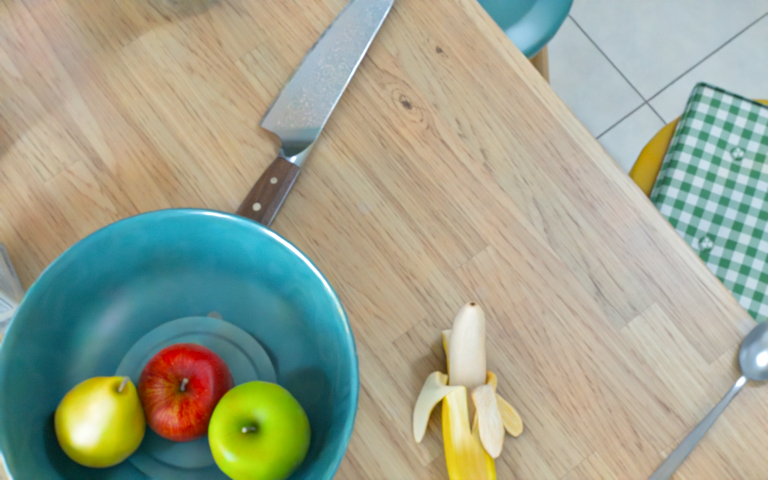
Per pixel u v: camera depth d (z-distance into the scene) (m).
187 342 0.890
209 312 0.892
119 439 0.790
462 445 0.838
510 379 0.890
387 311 0.908
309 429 0.810
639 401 0.886
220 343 0.890
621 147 1.936
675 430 0.878
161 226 0.844
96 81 0.971
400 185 0.942
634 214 0.935
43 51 0.980
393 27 0.990
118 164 0.947
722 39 2.003
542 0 1.291
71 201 0.936
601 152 0.953
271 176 0.921
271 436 0.773
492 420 0.828
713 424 0.880
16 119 0.959
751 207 1.181
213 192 0.939
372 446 0.873
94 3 0.995
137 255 0.860
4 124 0.958
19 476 0.776
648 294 0.913
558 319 0.906
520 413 0.882
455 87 0.971
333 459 0.782
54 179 0.942
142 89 0.969
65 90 0.968
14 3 0.995
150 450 0.863
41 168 0.945
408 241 0.927
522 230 0.930
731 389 0.876
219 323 0.893
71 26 0.988
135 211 0.933
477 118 0.962
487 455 0.837
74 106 0.964
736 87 1.973
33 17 0.991
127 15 0.992
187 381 0.808
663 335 0.903
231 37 0.985
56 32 0.986
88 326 0.867
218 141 0.954
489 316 0.907
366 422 0.879
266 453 0.769
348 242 0.926
